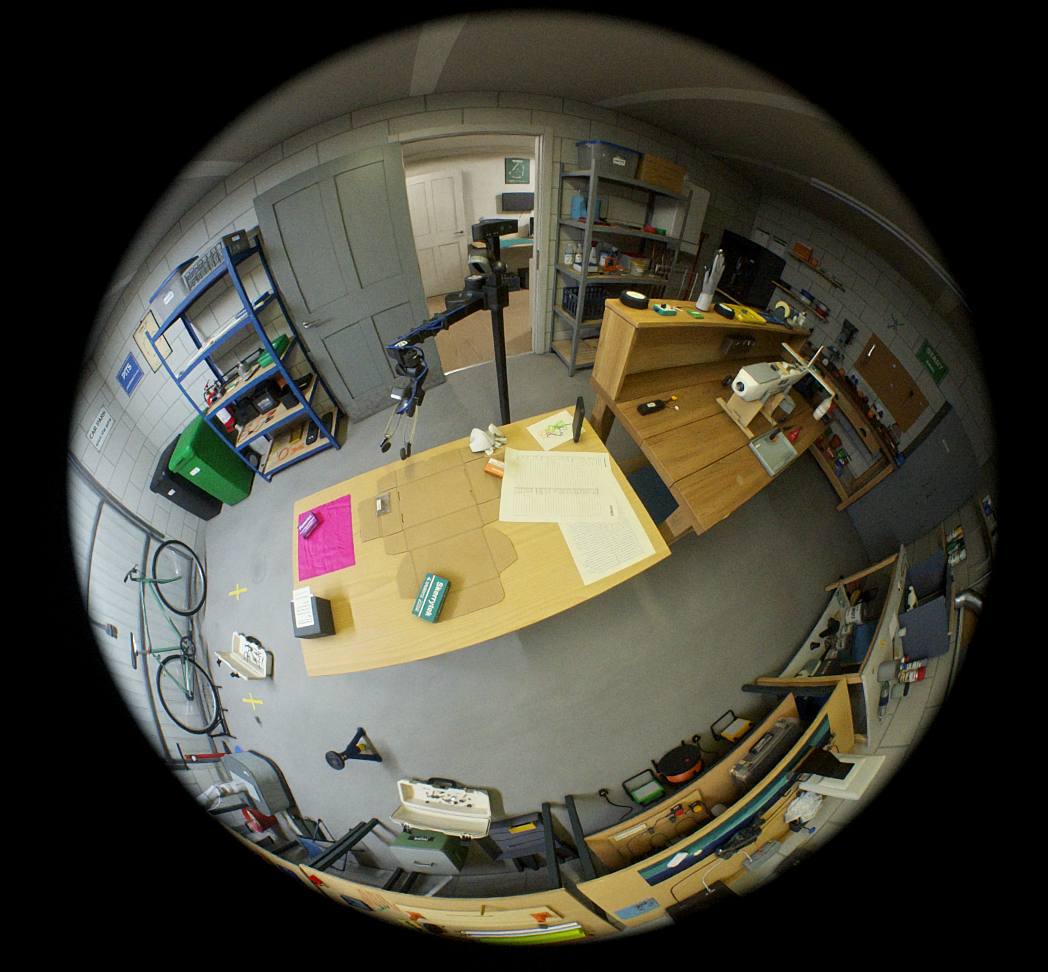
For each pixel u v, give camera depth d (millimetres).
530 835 528
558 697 1062
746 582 1343
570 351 2335
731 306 792
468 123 590
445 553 716
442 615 624
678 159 944
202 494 1207
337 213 744
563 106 553
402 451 758
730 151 584
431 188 1996
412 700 1003
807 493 1703
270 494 1603
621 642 1215
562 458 896
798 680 663
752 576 1360
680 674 1087
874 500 1189
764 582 1328
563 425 974
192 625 772
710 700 969
